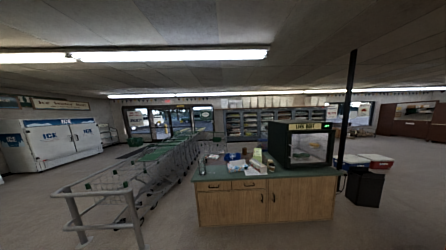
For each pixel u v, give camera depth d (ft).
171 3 2.326
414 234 3.381
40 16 2.528
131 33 3.127
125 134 15.556
